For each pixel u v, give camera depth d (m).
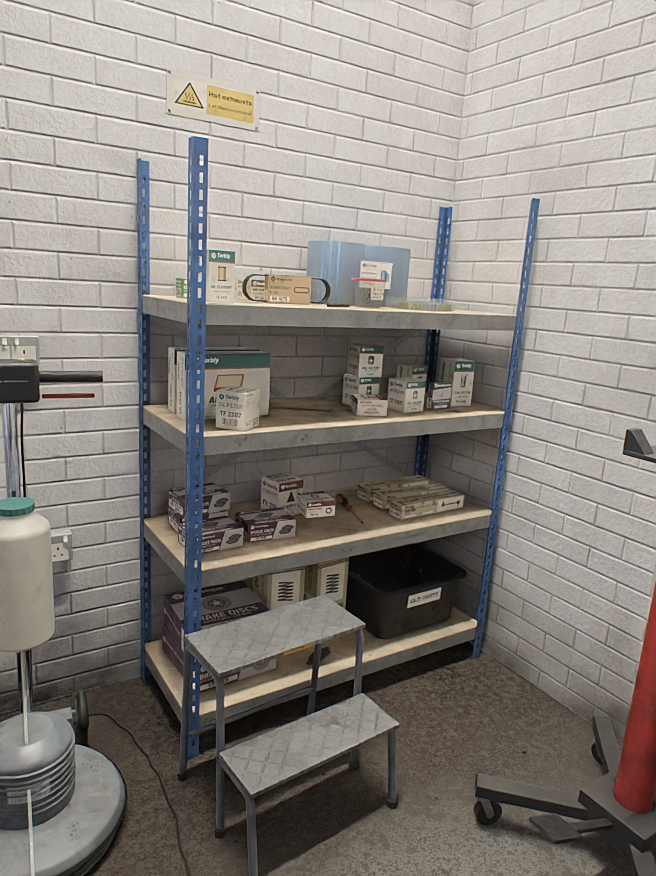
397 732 2.070
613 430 2.009
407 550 2.713
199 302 1.588
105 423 1.993
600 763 1.983
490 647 2.530
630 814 1.578
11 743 1.510
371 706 1.796
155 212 1.926
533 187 2.192
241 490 2.309
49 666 2.080
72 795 1.608
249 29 1.948
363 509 2.333
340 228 2.275
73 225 1.815
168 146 1.902
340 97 2.158
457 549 2.646
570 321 2.109
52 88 1.711
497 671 2.439
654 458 1.404
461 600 2.649
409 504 2.260
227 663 1.584
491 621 2.515
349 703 1.803
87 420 1.962
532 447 2.281
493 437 2.432
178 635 2.032
